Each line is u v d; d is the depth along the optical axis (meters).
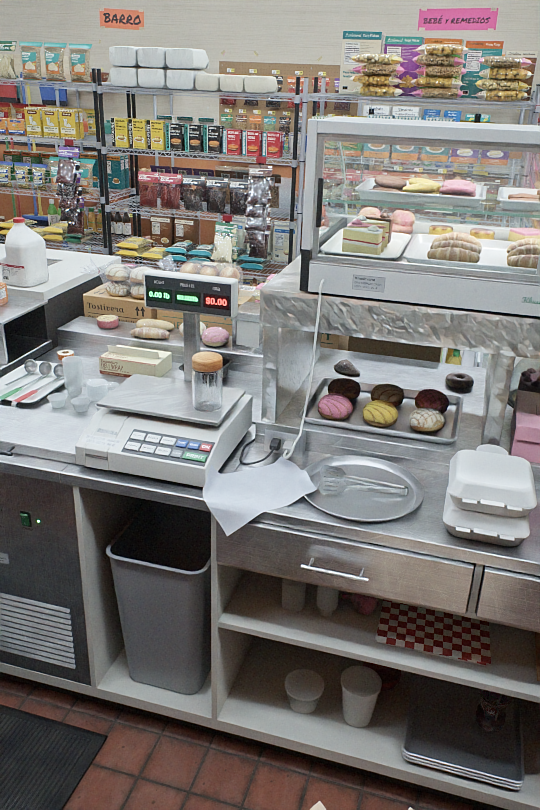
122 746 2.256
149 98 6.222
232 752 2.249
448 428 2.142
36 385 2.498
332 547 1.805
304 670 2.285
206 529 2.404
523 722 2.229
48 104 6.388
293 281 2.053
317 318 1.928
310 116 5.888
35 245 2.845
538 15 5.212
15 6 6.236
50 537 2.092
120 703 2.291
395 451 2.056
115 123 4.336
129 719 2.349
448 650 1.961
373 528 1.782
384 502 1.890
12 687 2.454
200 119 4.535
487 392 2.125
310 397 2.255
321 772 2.195
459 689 2.306
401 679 2.368
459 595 1.756
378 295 1.890
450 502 1.763
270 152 4.146
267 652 2.456
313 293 1.948
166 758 2.222
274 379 2.082
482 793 2.012
